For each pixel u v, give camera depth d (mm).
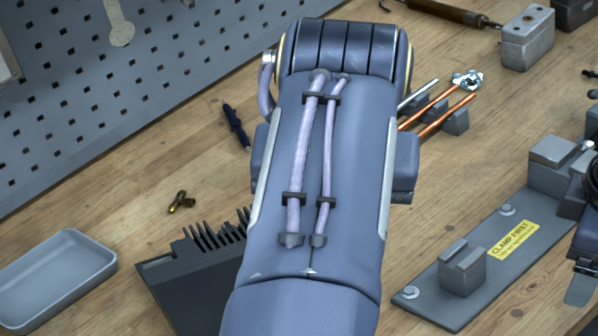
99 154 1477
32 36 1254
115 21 1340
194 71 1500
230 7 1483
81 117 1386
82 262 1315
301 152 567
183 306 1182
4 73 1249
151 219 1366
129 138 1496
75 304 1267
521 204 1292
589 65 1501
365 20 1649
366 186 568
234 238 1254
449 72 1525
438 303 1189
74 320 1248
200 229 1272
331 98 598
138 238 1342
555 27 1573
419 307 1188
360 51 641
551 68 1506
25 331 1225
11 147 1323
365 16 1658
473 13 1591
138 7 1357
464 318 1168
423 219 1308
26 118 1317
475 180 1350
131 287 1279
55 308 1243
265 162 592
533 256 1225
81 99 1369
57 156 1393
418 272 1244
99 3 1304
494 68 1520
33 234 1370
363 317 508
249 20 1527
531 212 1279
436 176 1364
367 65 640
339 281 517
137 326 1230
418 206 1327
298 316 494
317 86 604
